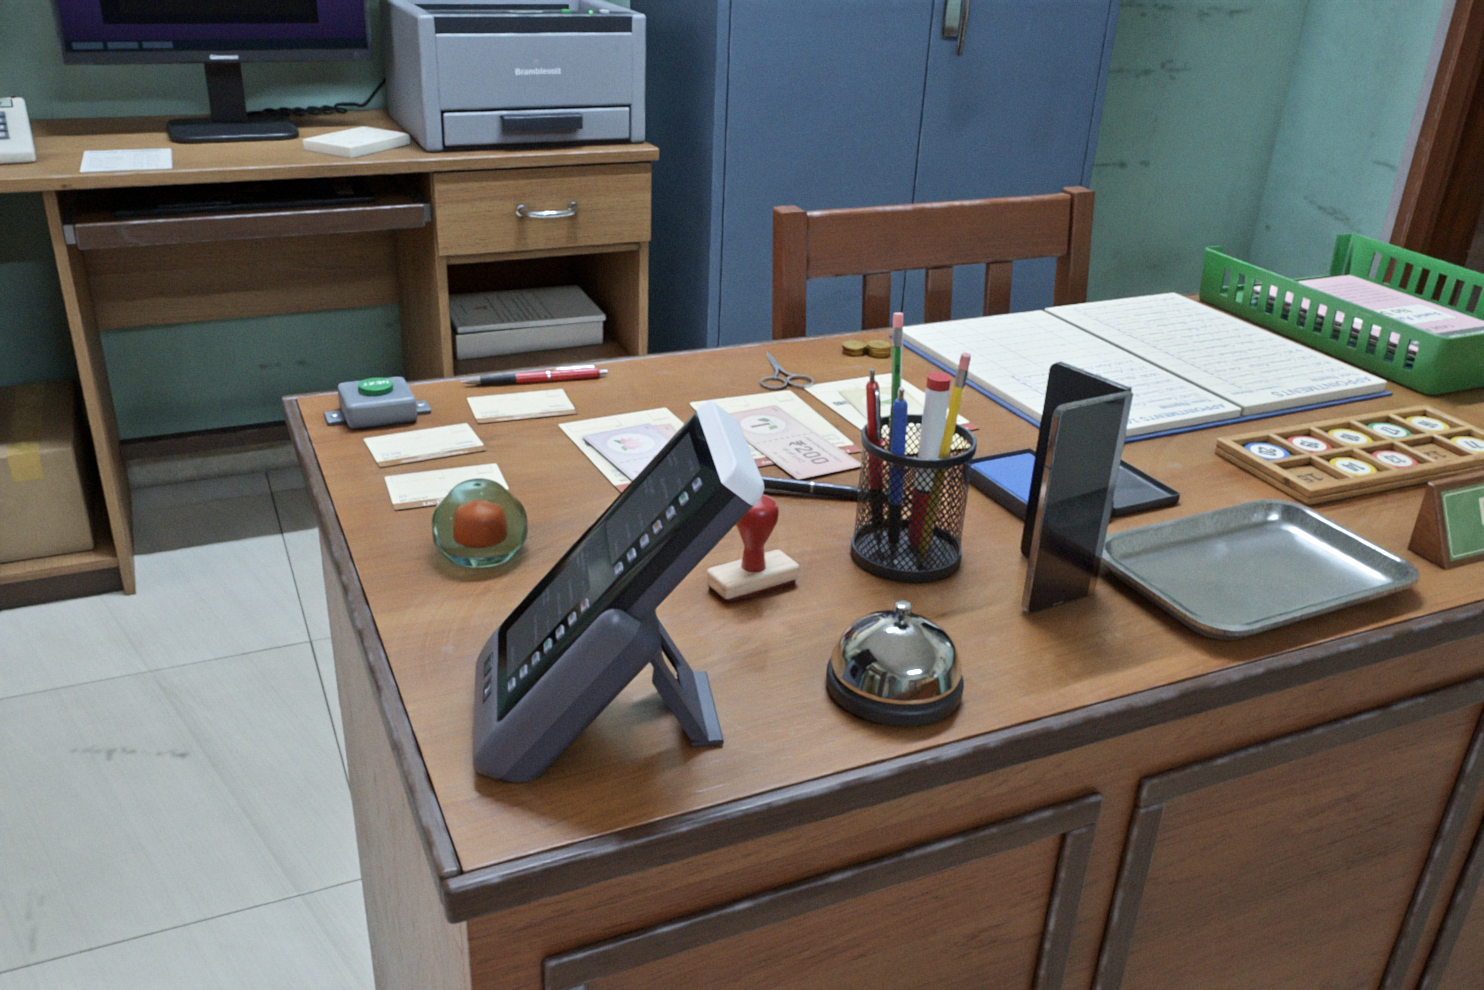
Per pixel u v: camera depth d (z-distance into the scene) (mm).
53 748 1870
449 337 2296
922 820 794
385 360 2736
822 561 927
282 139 2200
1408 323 1293
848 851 777
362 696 1032
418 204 2158
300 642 2147
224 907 1607
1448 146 3176
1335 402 1255
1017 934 891
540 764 687
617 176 2280
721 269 2465
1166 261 3557
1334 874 1046
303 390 2689
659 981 755
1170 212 3486
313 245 2529
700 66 2345
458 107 2147
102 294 2406
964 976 886
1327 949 1098
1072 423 812
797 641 830
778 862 754
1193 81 3326
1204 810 923
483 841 649
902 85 2456
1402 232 3261
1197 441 1159
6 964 1511
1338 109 3334
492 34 2120
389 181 2364
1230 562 951
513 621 750
